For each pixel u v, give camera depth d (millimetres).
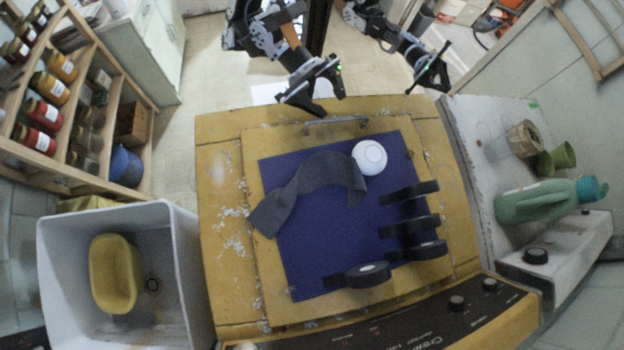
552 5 437
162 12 1091
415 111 561
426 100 577
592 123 447
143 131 1277
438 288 437
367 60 1767
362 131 510
